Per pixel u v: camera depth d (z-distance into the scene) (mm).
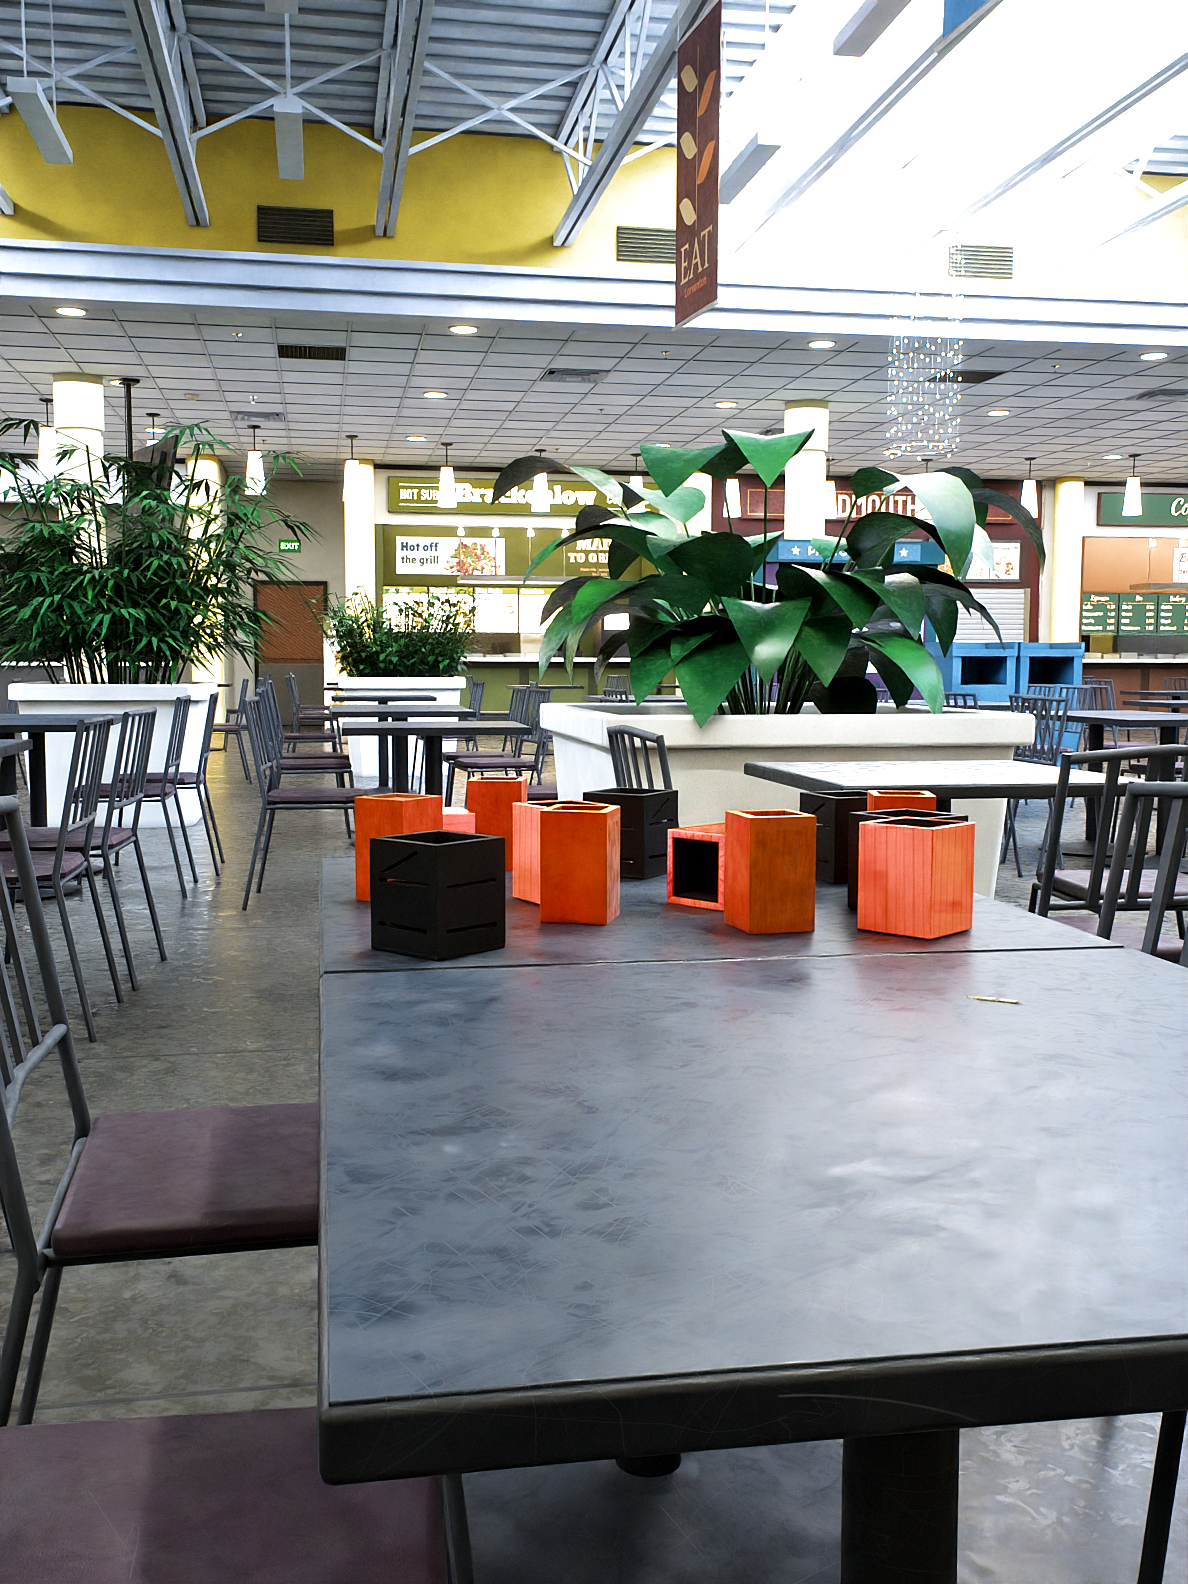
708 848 1694
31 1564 919
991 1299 635
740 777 4174
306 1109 1833
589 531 4503
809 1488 1794
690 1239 698
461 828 1820
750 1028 1098
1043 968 1318
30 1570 913
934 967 1320
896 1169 796
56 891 3920
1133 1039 1072
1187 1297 639
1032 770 3707
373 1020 1119
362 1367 572
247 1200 1526
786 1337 598
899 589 4180
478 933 1374
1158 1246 694
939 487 4050
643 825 1832
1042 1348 595
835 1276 657
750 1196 754
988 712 4454
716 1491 1751
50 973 1812
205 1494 993
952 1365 585
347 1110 896
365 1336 598
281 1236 1502
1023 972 1300
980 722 4239
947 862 1459
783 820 1473
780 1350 587
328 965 1320
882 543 4411
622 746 3544
